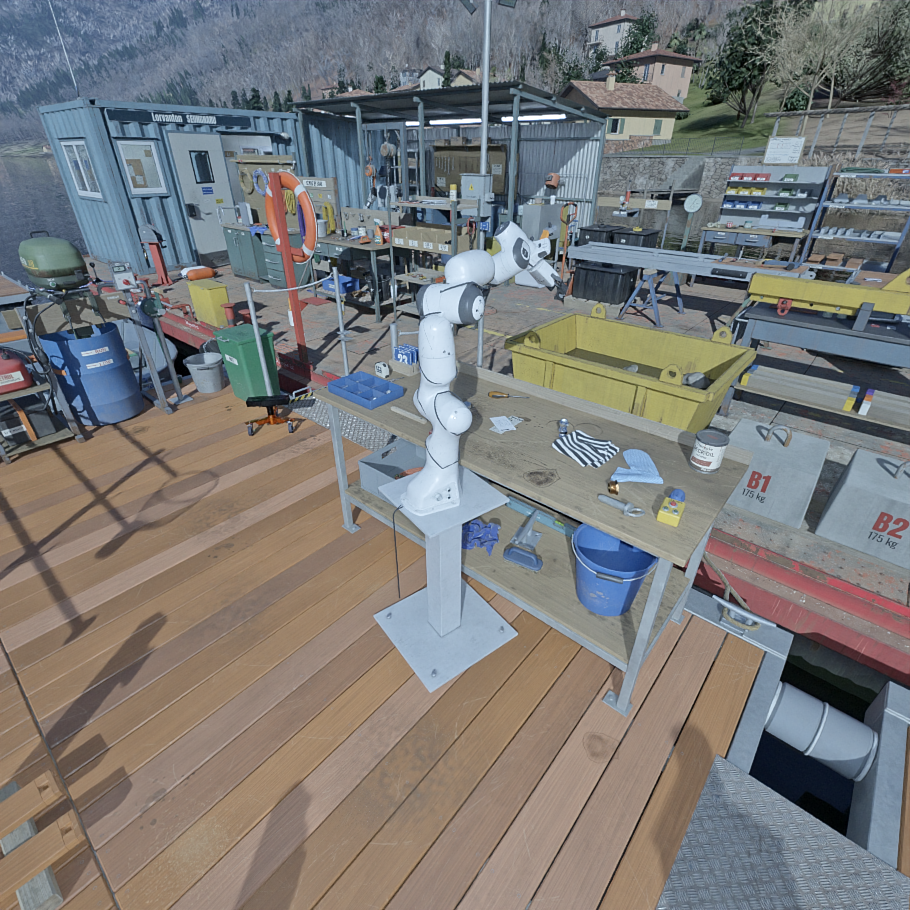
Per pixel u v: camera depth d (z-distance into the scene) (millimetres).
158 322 3730
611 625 1823
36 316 3042
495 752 1679
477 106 8154
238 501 2888
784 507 2578
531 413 2100
